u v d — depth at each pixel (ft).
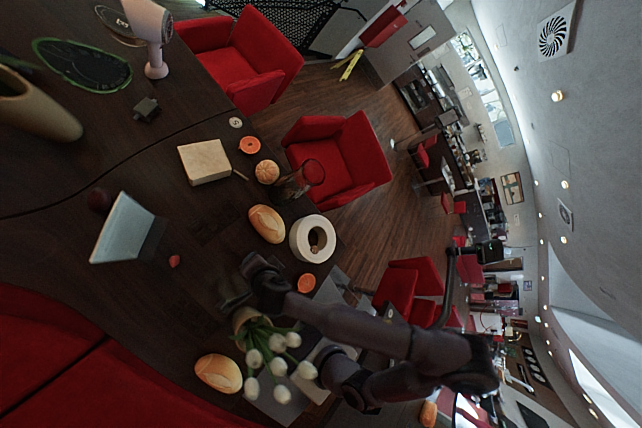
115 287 0.881
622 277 5.802
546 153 7.589
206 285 1.256
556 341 15.442
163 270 1.107
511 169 14.052
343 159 3.586
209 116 1.530
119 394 1.233
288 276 1.674
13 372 1.043
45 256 0.693
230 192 1.522
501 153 14.005
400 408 2.229
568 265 8.458
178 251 1.195
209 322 1.186
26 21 0.851
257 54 2.558
